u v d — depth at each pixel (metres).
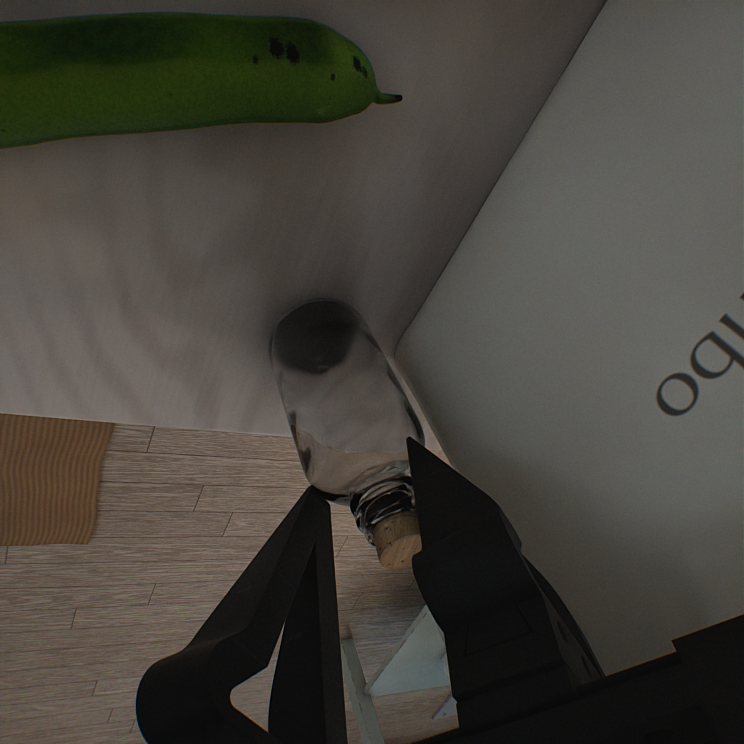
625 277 0.164
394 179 0.204
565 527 0.166
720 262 0.143
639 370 0.156
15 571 1.586
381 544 0.163
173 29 0.139
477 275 0.216
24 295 0.191
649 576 0.144
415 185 0.208
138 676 2.098
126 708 2.212
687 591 0.136
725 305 0.140
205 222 0.194
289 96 0.154
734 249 0.141
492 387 0.200
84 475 1.438
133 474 1.498
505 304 0.201
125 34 0.135
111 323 0.206
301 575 0.166
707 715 0.082
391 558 0.165
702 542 0.135
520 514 0.180
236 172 0.187
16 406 0.215
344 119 0.187
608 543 0.155
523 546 0.176
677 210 0.155
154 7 0.154
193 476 1.567
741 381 0.134
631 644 0.145
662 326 0.153
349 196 0.203
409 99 0.189
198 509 1.653
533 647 0.100
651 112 0.167
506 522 0.117
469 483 0.141
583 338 0.172
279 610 0.153
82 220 0.182
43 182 0.172
